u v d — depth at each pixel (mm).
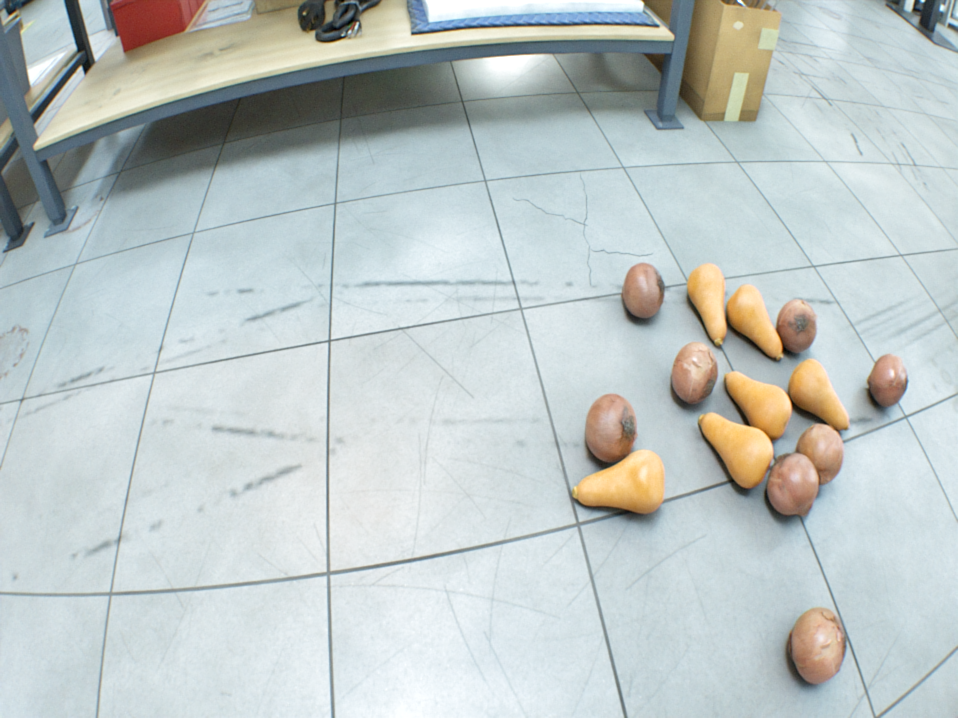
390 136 1202
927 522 607
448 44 1042
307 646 555
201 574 598
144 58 1140
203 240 992
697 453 701
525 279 906
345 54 1015
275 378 783
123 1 1112
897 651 508
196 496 662
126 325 855
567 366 794
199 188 1108
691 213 1028
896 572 571
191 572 598
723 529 633
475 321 849
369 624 573
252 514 650
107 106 979
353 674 539
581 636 564
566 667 544
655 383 774
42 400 751
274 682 529
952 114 1601
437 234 980
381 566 615
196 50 1119
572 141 1184
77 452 694
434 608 586
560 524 646
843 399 748
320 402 757
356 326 845
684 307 868
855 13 2291
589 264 930
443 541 635
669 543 626
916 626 521
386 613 581
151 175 1162
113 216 1068
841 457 615
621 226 996
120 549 608
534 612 582
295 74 1015
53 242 1027
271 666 539
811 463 606
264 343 825
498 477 687
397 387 773
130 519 635
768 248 968
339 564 615
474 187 1070
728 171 1132
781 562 600
